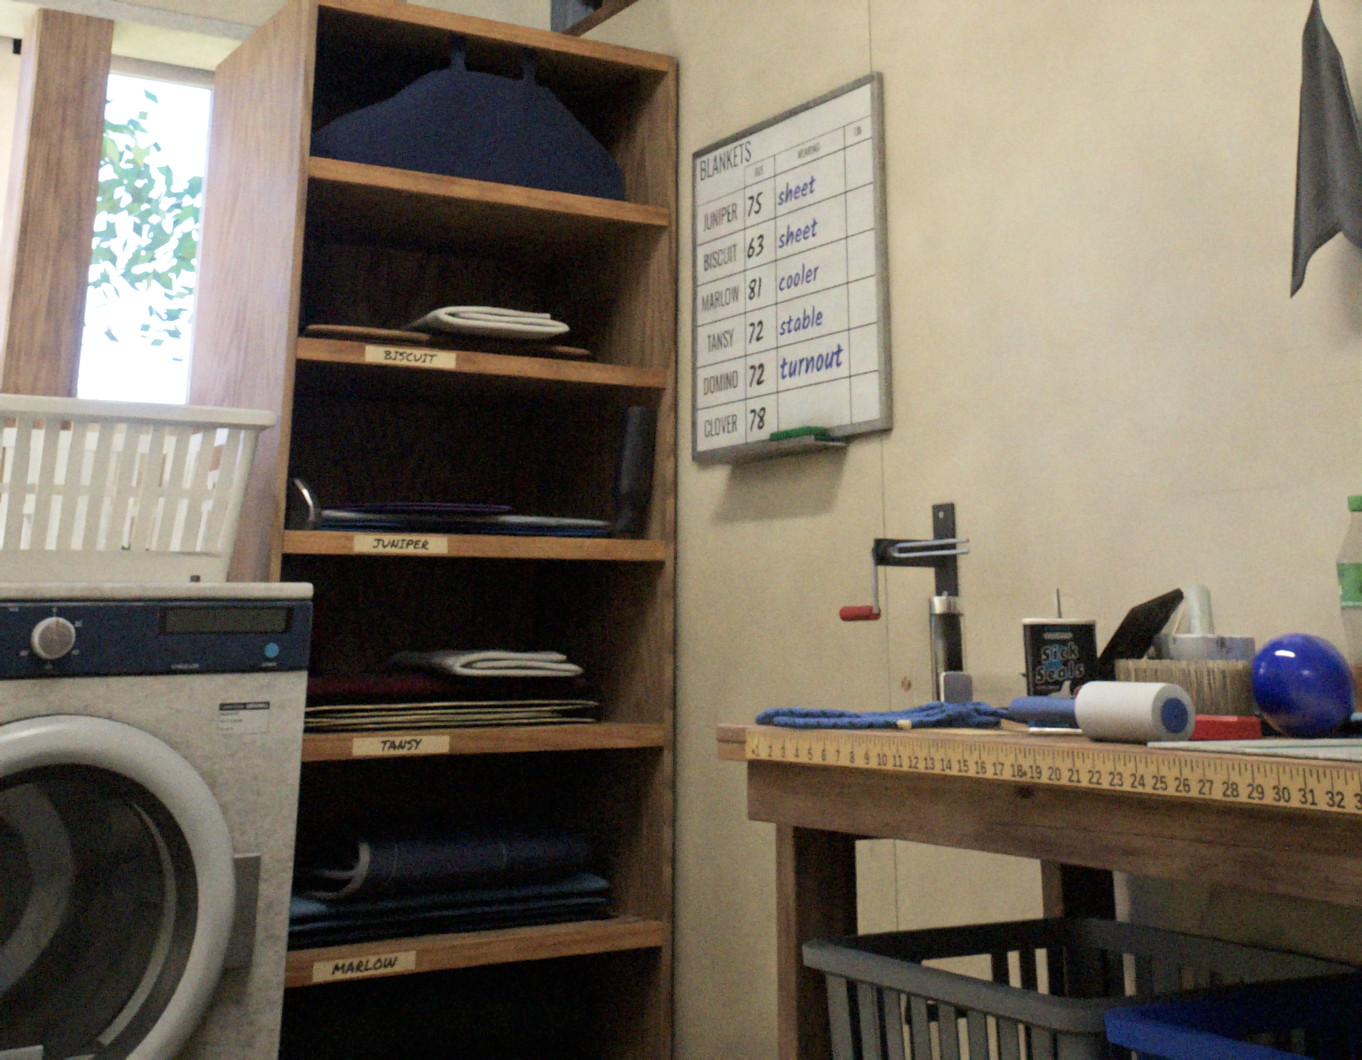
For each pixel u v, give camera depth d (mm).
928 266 2844
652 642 3345
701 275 3412
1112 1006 1665
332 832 3451
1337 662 1719
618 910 3314
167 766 2484
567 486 3720
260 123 3358
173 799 2479
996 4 2792
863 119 3029
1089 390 2501
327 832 3446
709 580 3262
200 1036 2482
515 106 3436
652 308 3523
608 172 3543
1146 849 1561
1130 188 2487
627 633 3427
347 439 3635
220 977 2481
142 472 3420
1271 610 2190
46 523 2609
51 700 2473
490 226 3588
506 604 3738
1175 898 2260
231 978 2518
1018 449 2607
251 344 3211
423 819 3371
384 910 3065
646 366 3510
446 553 3119
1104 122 2549
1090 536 2462
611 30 3910
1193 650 1811
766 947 2964
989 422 2669
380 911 3087
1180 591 1862
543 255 3850
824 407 3009
